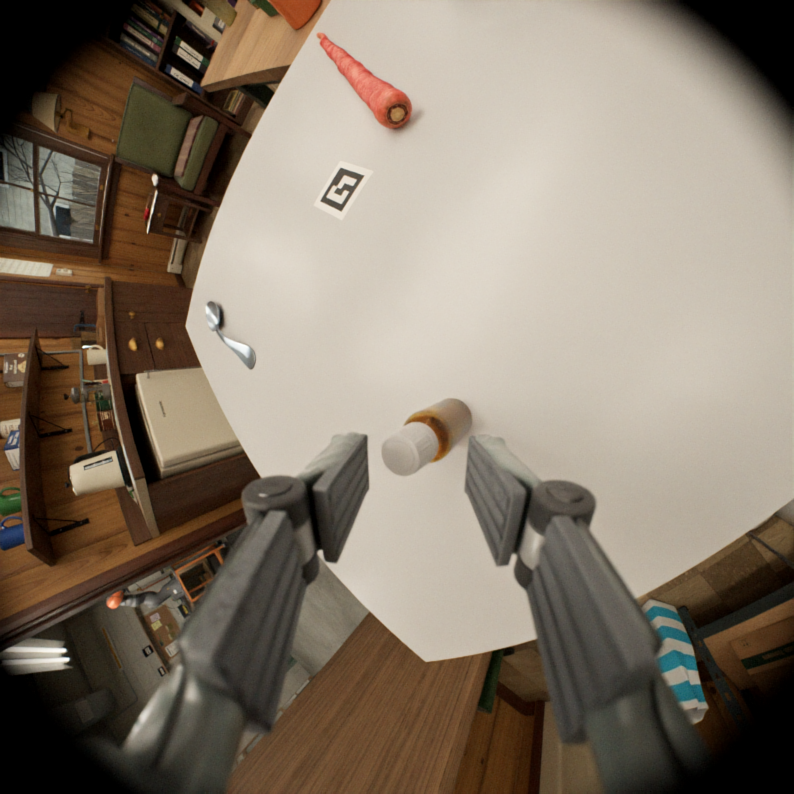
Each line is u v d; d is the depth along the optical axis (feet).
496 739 2.439
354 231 0.608
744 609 1.261
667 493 0.354
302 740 1.320
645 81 0.225
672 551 0.348
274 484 0.166
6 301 2.359
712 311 0.277
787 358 0.213
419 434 0.354
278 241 0.761
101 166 3.427
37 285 3.048
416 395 0.596
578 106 0.300
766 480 0.246
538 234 0.413
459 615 0.635
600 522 0.429
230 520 3.499
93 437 2.646
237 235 0.899
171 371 2.902
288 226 0.729
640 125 0.258
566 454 0.455
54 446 2.103
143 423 2.413
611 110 0.274
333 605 5.449
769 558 1.343
